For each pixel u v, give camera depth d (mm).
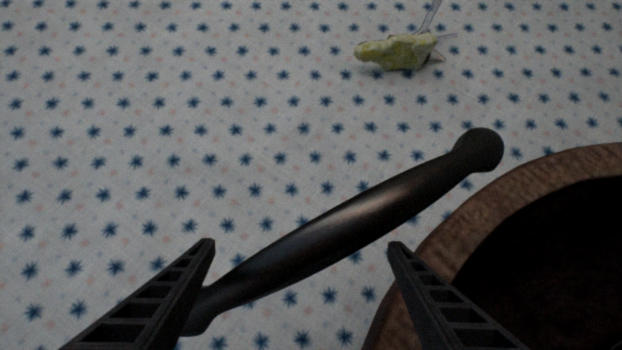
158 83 424
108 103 411
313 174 393
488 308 296
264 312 340
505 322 305
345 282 354
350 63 450
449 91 443
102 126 400
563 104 445
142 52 439
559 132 430
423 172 140
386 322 190
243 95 425
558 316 313
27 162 381
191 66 435
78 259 348
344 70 446
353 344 334
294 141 407
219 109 416
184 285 111
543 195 223
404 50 415
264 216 373
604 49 480
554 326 313
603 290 309
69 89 415
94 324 90
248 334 332
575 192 246
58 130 396
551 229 282
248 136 406
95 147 391
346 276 356
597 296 311
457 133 422
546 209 259
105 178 379
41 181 374
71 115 403
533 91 450
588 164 233
